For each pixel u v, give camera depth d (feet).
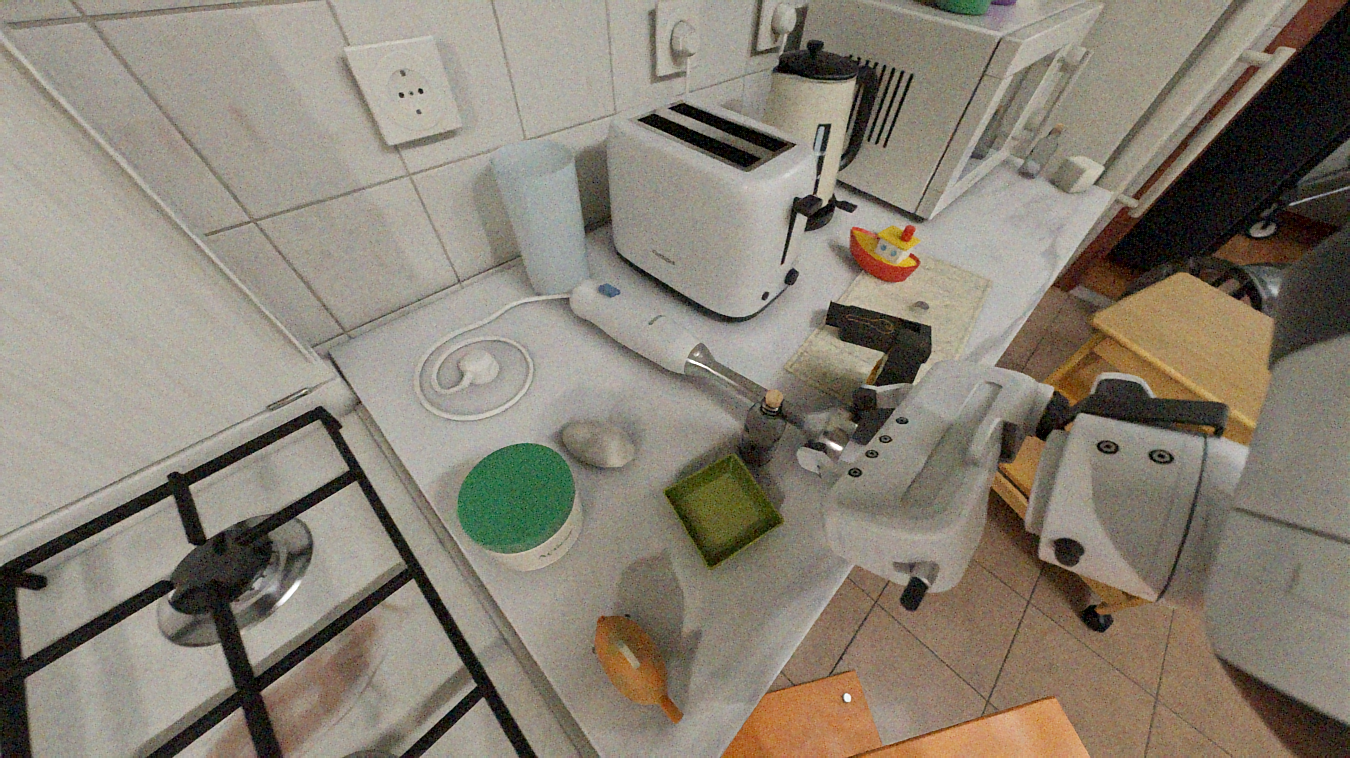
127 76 1.035
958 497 0.734
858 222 2.510
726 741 1.013
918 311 2.000
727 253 1.630
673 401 1.621
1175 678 3.751
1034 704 1.539
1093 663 3.785
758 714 3.383
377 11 1.274
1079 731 3.475
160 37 1.036
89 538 1.322
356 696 1.151
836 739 3.316
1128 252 7.487
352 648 1.216
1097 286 7.352
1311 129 5.628
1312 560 0.385
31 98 0.870
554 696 1.161
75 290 1.042
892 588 4.073
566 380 1.652
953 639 3.835
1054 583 4.195
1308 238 8.879
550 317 1.861
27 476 1.154
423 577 1.235
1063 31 2.198
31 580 1.233
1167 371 2.823
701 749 1.001
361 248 1.600
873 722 3.396
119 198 1.016
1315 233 9.009
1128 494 0.642
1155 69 2.612
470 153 1.681
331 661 1.195
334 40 1.246
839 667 3.648
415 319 1.804
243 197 1.297
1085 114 2.921
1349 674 0.353
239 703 1.049
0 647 1.075
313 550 1.371
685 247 1.740
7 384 1.045
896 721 3.442
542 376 1.657
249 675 1.062
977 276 2.233
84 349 1.104
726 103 2.523
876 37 2.184
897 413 1.015
